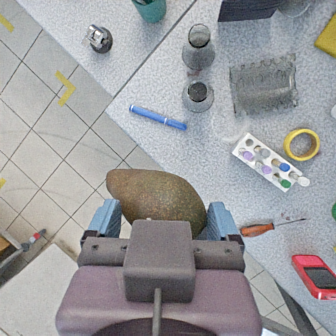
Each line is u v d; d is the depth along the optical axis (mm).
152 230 116
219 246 135
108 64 600
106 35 552
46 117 1481
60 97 1437
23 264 1801
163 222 121
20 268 1815
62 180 1573
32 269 1324
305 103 449
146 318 96
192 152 504
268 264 541
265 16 413
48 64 1398
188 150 504
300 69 437
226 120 478
